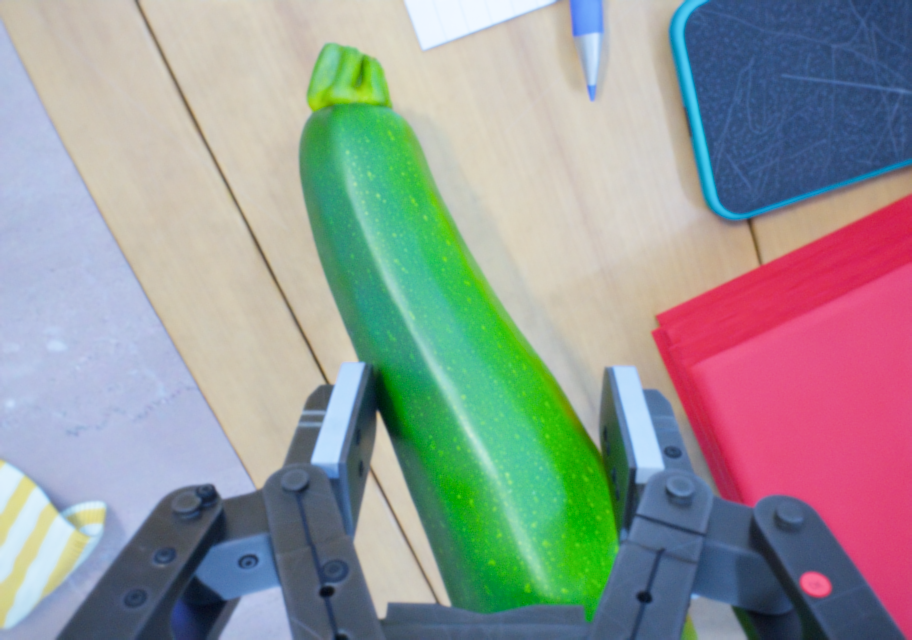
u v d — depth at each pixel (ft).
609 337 0.888
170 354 0.842
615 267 0.862
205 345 0.848
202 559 0.425
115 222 0.798
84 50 0.744
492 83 0.789
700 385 0.755
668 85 0.805
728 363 0.750
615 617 0.357
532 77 0.791
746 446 0.781
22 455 0.863
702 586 0.457
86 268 0.805
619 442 0.515
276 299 0.839
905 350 0.764
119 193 0.789
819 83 0.787
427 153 0.805
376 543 0.945
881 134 0.810
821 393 0.770
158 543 0.418
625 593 0.370
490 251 0.844
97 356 0.835
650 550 0.395
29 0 0.724
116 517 0.898
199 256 0.817
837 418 0.781
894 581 0.858
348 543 0.398
